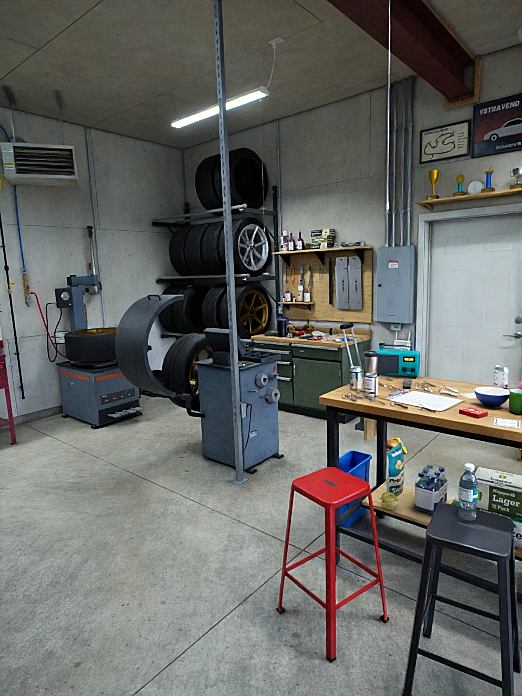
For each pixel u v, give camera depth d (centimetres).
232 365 328.6
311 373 475.1
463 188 412.0
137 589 229.6
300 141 514.8
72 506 315.8
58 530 286.2
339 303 508.2
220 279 631.9
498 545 149.0
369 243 479.5
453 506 174.1
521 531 209.8
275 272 561.7
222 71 294.7
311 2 300.9
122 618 210.5
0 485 352.2
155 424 484.3
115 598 223.7
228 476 354.0
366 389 220.3
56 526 290.9
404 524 279.3
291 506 199.4
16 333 490.1
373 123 456.8
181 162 641.9
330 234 494.1
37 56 360.7
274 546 261.6
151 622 207.4
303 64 391.0
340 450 397.2
